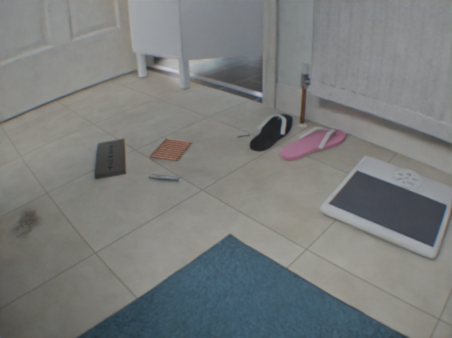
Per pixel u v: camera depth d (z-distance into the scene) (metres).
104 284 0.587
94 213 0.763
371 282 0.575
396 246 0.647
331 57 0.902
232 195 0.815
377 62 0.814
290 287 0.572
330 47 0.890
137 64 1.607
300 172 0.891
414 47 0.720
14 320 0.492
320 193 0.812
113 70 1.634
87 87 1.573
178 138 1.067
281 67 1.159
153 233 0.708
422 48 0.706
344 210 0.707
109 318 0.515
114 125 1.170
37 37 1.260
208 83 1.510
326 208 0.722
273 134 1.046
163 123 1.165
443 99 0.720
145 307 0.540
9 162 0.978
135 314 0.527
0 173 0.921
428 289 0.542
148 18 1.381
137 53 1.570
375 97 0.863
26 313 0.510
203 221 0.739
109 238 0.693
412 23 0.695
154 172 0.907
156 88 1.483
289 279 0.588
